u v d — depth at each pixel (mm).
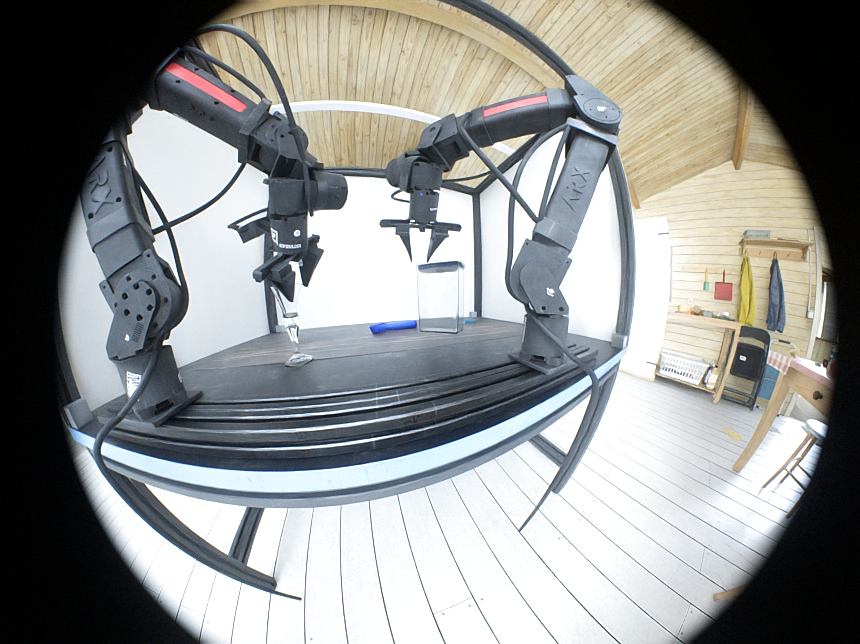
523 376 168
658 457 434
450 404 127
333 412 108
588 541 257
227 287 337
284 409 98
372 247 796
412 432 118
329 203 181
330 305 771
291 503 81
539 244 158
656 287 1061
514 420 147
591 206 370
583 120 83
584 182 117
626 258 304
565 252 151
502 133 157
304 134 100
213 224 216
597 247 396
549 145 406
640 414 808
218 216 226
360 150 843
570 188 127
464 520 456
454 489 604
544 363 185
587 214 393
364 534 366
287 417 92
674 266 992
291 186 119
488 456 162
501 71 329
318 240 255
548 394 177
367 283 828
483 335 514
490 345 403
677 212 746
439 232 307
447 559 307
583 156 105
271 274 159
